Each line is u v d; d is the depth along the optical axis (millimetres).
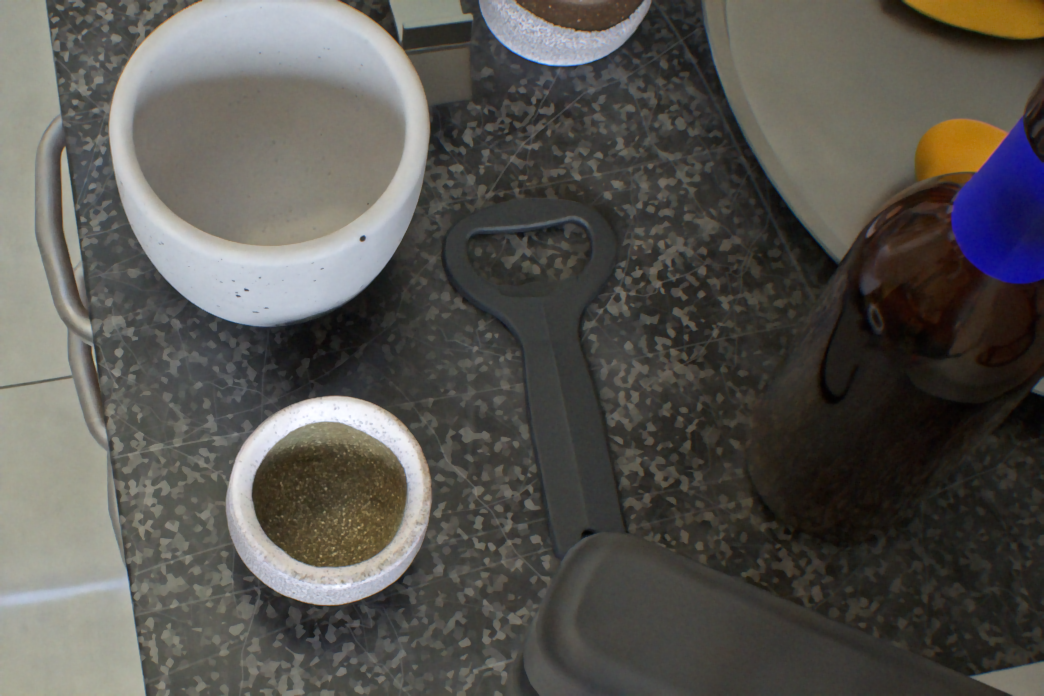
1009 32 638
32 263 1520
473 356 607
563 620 318
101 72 642
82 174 629
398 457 550
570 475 588
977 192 430
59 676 1408
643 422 599
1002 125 633
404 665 574
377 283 616
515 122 635
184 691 571
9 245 1525
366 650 575
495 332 610
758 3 648
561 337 604
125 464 595
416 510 541
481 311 612
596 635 316
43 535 1444
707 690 313
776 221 623
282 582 543
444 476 594
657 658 315
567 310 608
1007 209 419
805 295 614
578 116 636
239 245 534
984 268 439
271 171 618
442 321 611
